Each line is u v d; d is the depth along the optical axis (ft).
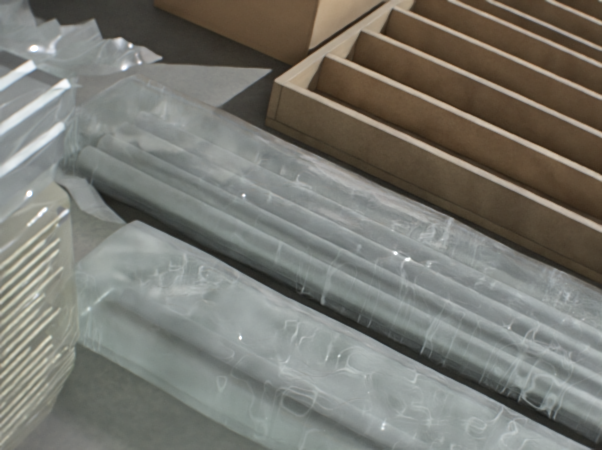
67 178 2.123
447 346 1.934
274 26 2.736
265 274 2.043
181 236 2.069
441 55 2.958
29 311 1.440
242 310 1.941
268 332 1.911
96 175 2.095
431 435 1.808
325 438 1.738
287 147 2.439
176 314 1.815
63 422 1.611
